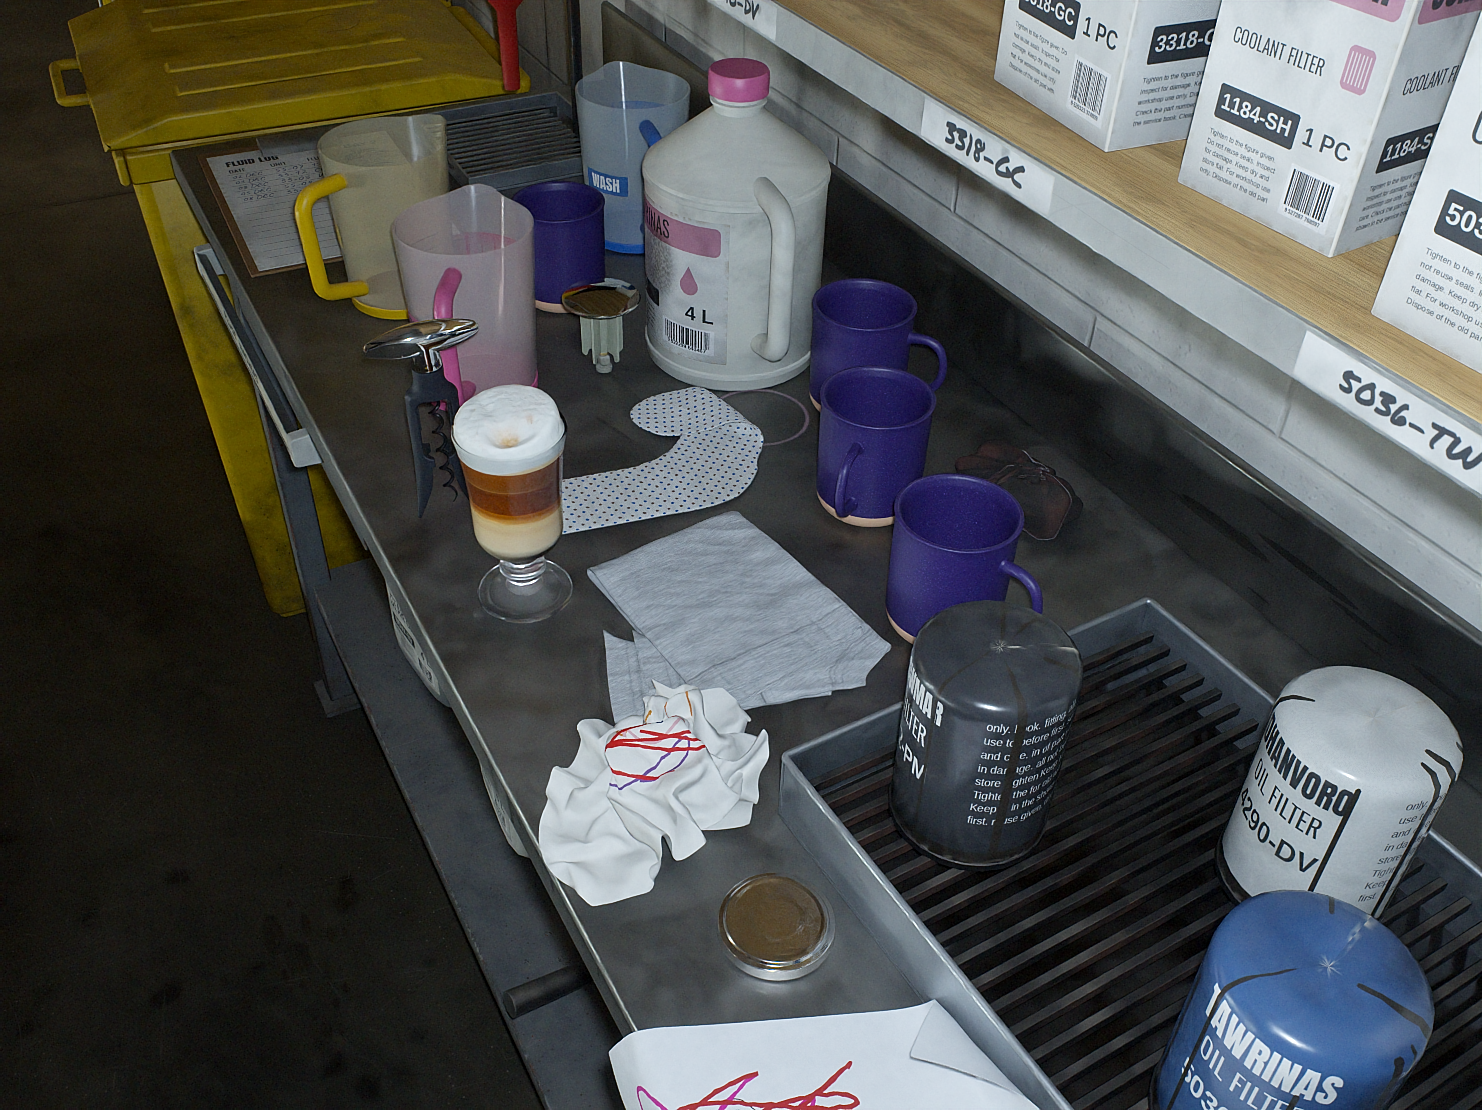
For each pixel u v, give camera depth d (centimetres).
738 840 83.8
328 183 120.4
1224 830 78.3
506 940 153.4
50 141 376.8
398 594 102.6
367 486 110.5
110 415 275.0
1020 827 76.0
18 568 238.1
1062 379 113.8
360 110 177.5
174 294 184.2
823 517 109.0
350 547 223.4
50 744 207.0
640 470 112.6
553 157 160.0
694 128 113.9
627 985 75.8
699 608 98.5
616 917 79.2
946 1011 72.4
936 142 72.8
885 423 110.0
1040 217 115.3
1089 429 112.6
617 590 100.0
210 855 191.9
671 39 167.0
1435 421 50.5
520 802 85.6
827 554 105.4
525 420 89.5
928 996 74.5
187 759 205.4
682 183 112.1
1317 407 94.9
